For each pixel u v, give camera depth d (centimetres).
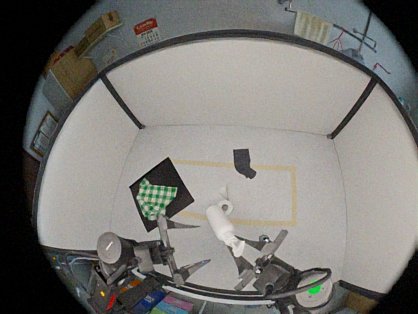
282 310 23.7
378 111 31.8
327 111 59.3
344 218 53.0
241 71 49.2
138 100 65.7
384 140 30.4
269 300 38.4
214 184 68.3
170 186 68.5
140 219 60.4
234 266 49.3
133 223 59.1
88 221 40.3
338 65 33.4
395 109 20.3
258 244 22.3
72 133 32.3
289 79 48.6
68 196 29.4
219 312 85.4
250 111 71.6
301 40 28.7
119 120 67.2
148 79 52.4
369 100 36.6
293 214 58.6
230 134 81.7
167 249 21.7
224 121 81.9
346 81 38.4
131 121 79.5
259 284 12.2
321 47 28.2
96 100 44.2
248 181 68.0
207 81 55.5
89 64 66.3
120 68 42.2
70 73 44.3
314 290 9.4
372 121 37.4
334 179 64.2
